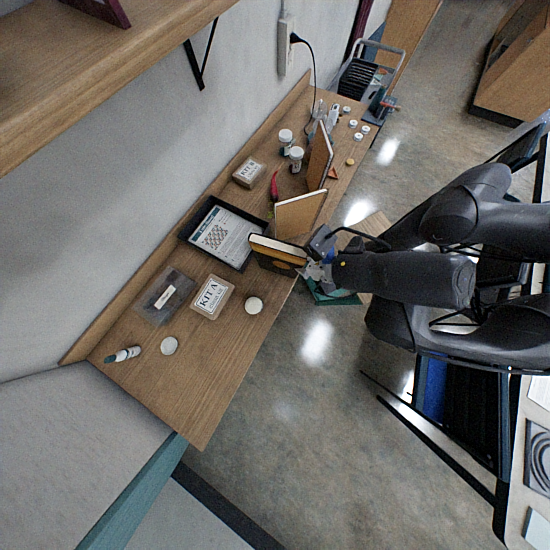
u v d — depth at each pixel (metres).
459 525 0.998
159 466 0.439
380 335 0.268
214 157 0.557
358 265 0.247
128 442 0.368
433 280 0.175
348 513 1.013
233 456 1.093
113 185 0.351
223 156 0.592
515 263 0.662
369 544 0.974
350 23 0.973
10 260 0.277
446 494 1.039
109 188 0.347
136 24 0.178
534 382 0.583
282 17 0.515
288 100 0.765
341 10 0.814
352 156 0.716
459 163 1.847
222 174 0.614
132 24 0.178
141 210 0.428
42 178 0.265
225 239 0.586
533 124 2.034
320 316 1.358
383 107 0.718
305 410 1.168
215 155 0.557
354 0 0.881
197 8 0.202
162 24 0.183
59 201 0.293
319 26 0.719
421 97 2.187
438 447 0.741
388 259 0.218
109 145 0.315
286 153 0.690
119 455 0.340
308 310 1.373
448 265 0.171
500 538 0.478
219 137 0.535
